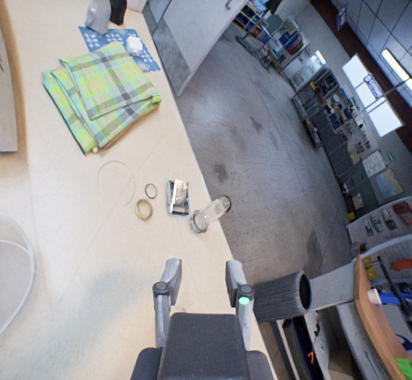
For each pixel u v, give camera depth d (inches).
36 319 5.32
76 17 11.55
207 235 12.43
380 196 209.00
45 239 6.32
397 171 192.04
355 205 229.08
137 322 7.73
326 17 222.15
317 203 139.29
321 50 239.08
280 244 83.13
